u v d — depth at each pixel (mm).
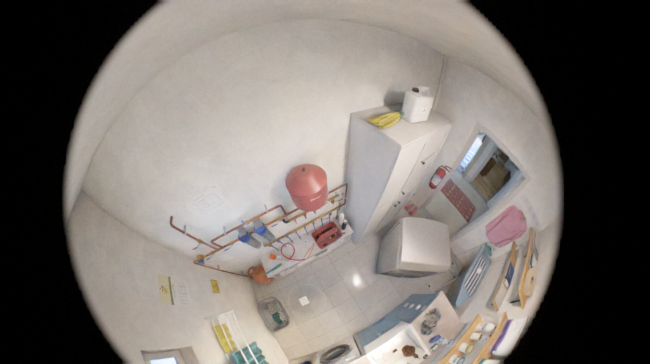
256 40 351
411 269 1261
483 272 921
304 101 707
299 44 440
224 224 1104
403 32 400
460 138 1184
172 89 313
